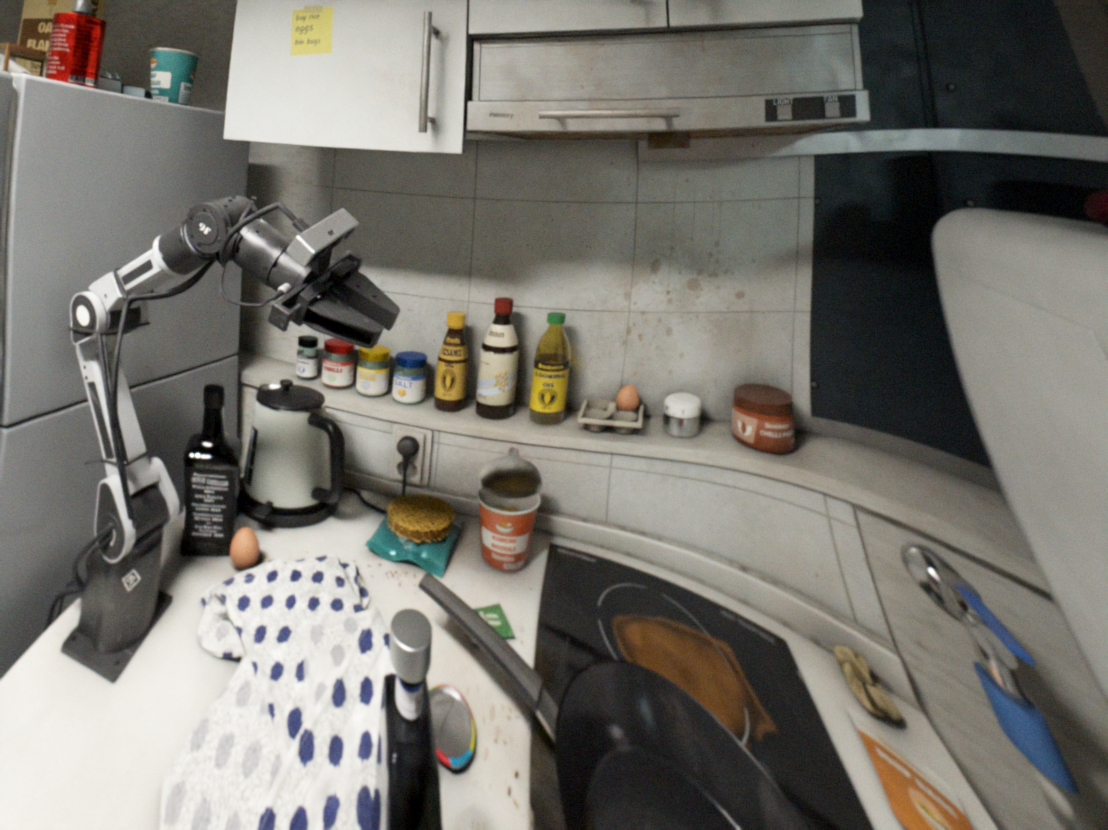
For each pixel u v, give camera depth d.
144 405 0.837
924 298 0.767
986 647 0.583
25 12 1.219
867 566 0.651
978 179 0.775
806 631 0.654
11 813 0.480
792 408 0.745
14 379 0.638
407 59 0.916
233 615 0.584
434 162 1.180
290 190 1.296
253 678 0.532
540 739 0.519
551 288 1.028
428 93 0.849
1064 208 0.735
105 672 0.549
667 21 0.795
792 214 0.884
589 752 0.506
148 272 0.679
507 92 0.865
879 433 0.750
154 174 0.941
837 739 0.574
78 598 0.681
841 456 0.722
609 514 0.771
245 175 1.165
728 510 0.712
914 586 0.640
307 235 0.580
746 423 0.752
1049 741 0.566
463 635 0.605
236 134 1.006
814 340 0.815
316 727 0.494
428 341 1.089
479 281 1.084
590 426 0.842
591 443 0.813
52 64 0.859
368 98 0.926
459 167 1.158
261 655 0.546
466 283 1.093
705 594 0.681
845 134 0.867
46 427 0.666
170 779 0.478
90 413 0.737
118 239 0.853
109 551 0.579
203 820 0.462
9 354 0.640
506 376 0.938
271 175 1.324
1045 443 0.513
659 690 0.535
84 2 1.114
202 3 1.522
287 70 0.995
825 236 0.853
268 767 0.478
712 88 0.749
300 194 1.285
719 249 0.924
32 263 0.702
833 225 0.852
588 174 1.057
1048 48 0.780
